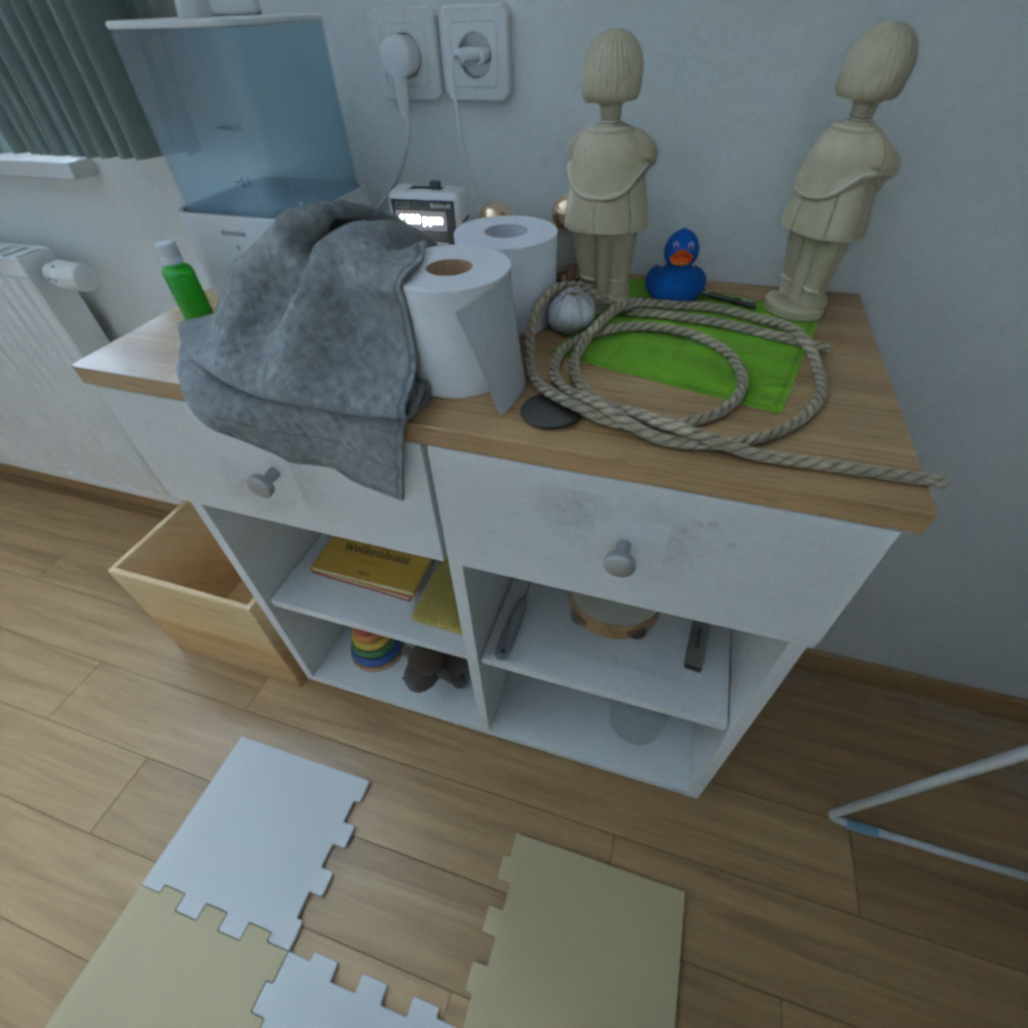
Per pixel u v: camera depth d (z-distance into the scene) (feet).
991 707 3.464
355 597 2.919
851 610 3.288
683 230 1.867
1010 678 3.283
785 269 1.917
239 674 3.818
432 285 1.387
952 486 2.516
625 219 1.729
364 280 1.416
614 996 2.523
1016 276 1.888
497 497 1.620
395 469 1.592
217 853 2.987
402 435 1.506
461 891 2.861
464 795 3.204
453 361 1.502
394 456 1.559
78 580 4.482
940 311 2.033
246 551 2.676
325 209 1.463
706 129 1.863
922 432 2.379
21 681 3.819
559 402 1.504
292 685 3.747
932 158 1.739
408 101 1.998
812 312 1.872
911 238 1.903
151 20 1.492
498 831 3.062
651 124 1.900
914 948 2.648
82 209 2.923
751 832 3.028
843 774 3.239
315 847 2.997
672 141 1.916
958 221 1.830
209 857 2.974
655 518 1.482
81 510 5.107
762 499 1.317
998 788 3.163
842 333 1.831
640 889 2.822
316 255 1.440
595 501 1.506
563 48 1.827
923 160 1.749
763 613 1.623
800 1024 2.464
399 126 2.153
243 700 3.675
